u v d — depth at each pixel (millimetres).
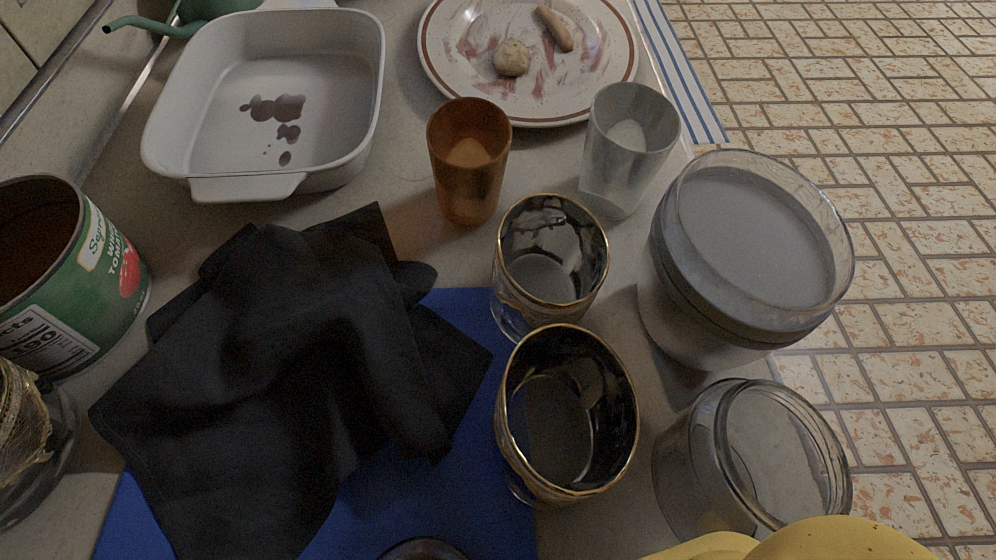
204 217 473
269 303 390
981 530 970
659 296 342
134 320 405
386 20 678
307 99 570
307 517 324
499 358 391
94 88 525
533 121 531
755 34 1981
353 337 367
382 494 334
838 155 1581
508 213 381
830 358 1176
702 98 1735
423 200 489
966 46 1948
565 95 564
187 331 380
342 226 468
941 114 1705
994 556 945
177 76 524
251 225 459
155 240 457
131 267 403
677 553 229
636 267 446
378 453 349
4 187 374
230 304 401
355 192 494
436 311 415
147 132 467
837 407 1108
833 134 1639
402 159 522
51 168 469
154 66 611
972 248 1371
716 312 294
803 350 1187
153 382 348
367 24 593
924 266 1334
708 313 299
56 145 475
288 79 591
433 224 472
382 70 527
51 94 470
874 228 1408
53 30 486
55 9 488
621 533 324
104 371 383
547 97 562
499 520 326
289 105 562
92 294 360
